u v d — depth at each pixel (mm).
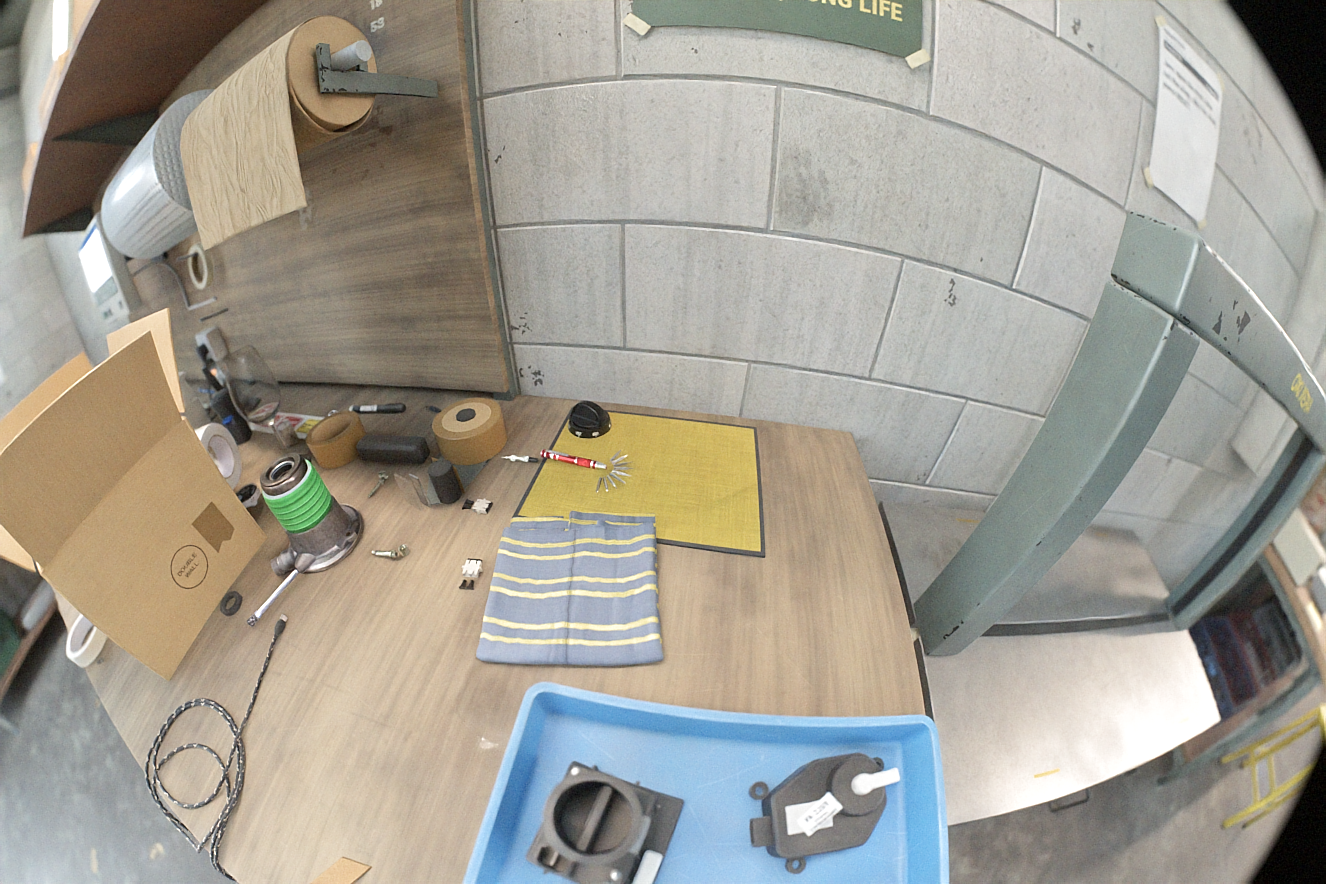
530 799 254
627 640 361
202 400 841
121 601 225
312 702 299
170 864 387
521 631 368
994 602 332
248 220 292
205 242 315
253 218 290
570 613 378
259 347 744
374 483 552
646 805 210
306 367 749
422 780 260
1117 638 341
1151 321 130
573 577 414
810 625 372
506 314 638
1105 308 179
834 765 237
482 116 432
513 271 583
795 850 192
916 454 619
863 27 256
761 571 428
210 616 351
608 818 201
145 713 226
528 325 640
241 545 414
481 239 517
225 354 772
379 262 558
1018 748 290
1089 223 279
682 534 469
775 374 600
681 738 293
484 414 584
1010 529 313
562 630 363
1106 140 190
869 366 548
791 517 487
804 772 238
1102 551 486
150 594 266
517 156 465
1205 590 230
